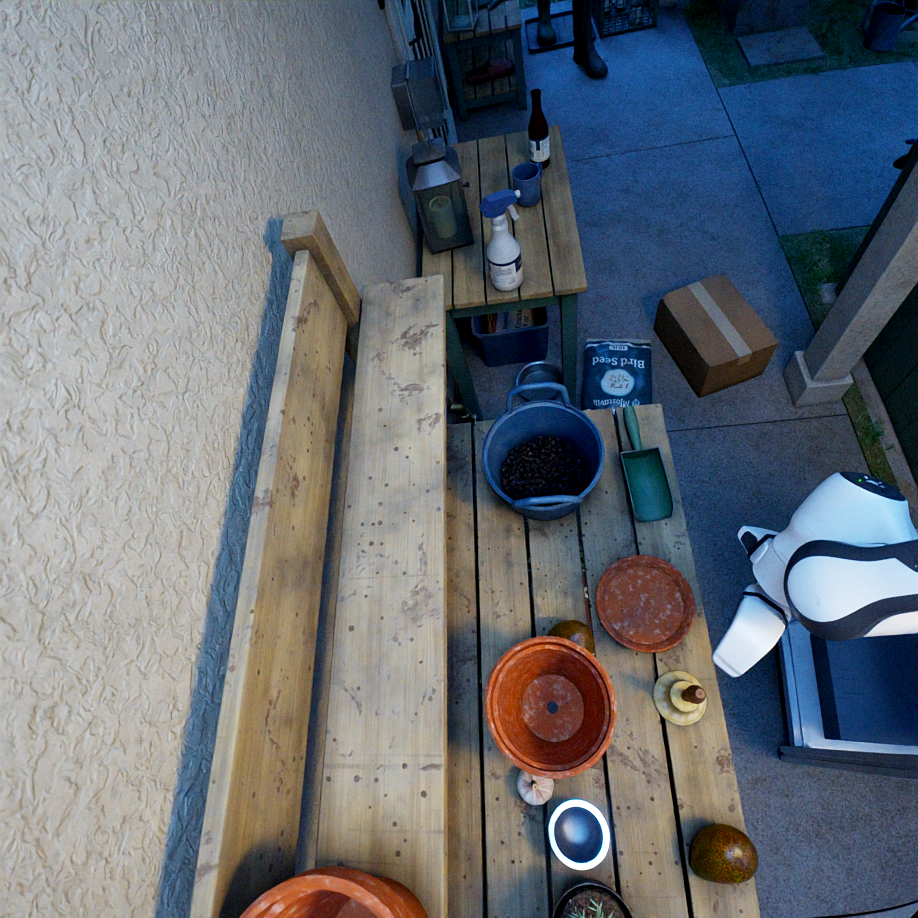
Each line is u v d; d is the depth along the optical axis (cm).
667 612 93.7
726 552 177.8
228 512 56.8
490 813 86.1
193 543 50.7
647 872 78.8
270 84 75.9
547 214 159.4
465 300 150.6
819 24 291.6
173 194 52.3
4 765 31.2
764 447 190.8
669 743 85.7
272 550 52.0
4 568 32.6
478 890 81.9
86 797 36.4
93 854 36.3
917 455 172.9
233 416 59.4
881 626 52.1
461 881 82.8
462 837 85.4
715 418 199.3
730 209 242.0
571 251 151.2
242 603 48.1
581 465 107.6
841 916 132.4
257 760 45.8
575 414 101.7
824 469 183.3
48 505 36.1
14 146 35.6
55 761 34.5
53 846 33.5
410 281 80.8
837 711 132.1
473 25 267.1
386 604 59.9
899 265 136.4
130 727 41.0
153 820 42.1
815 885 135.9
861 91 260.0
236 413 60.1
